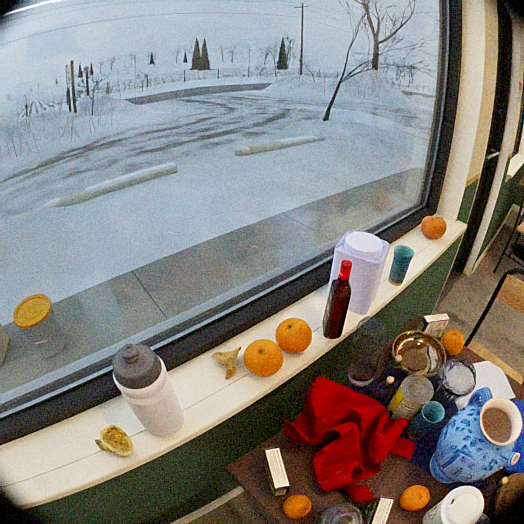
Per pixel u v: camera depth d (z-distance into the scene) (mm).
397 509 414
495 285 2114
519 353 1516
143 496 577
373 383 684
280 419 819
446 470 385
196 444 592
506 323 1756
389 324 1054
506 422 407
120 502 528
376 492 455
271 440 574
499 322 1772
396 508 416
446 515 305
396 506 420
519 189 3261
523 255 2463
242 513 938
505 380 632
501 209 2339
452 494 339
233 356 559
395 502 428
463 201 1080
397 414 568
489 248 2584
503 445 316
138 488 542
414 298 1138
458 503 316
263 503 453
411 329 826
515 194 3257
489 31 687
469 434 376
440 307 1939
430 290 1292
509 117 1499
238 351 573
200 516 913
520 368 1416
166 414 406
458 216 1109
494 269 2252
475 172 1065
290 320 597
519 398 572
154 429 418
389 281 791
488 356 1033
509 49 1219
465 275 2231
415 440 542
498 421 429
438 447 429
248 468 518
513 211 3417
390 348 774
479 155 1024
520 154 2778
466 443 368
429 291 1286
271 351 537
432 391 544
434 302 1513
